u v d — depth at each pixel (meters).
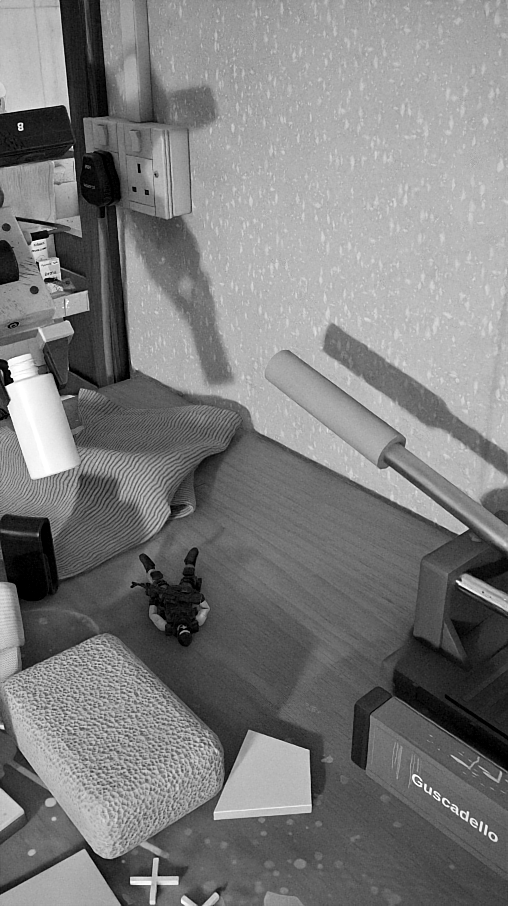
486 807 0.423
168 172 0.815
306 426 0.825
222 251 0.837
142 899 0.422
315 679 0.562
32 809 0.471
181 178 0.828
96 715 0.474
